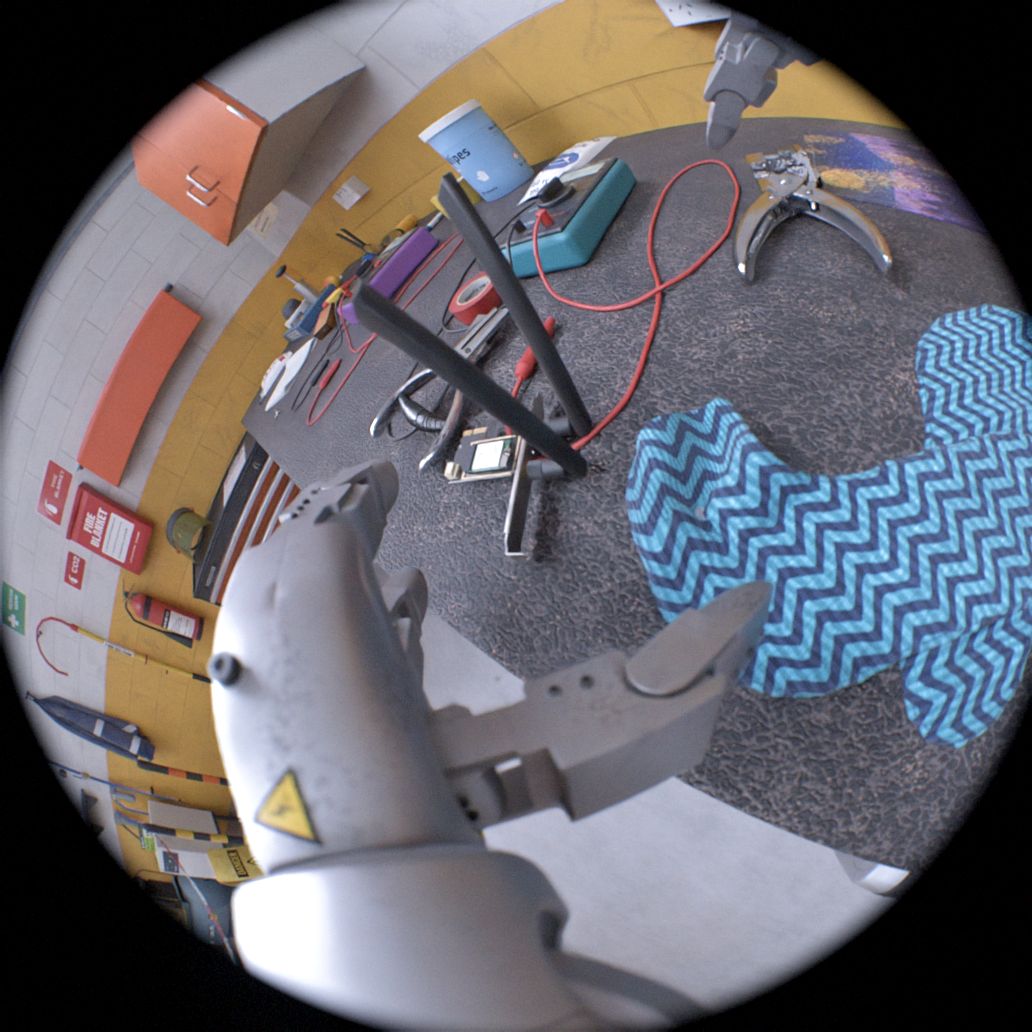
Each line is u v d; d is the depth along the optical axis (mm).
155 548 1388
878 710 90
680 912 572
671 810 760
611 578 182
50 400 734
